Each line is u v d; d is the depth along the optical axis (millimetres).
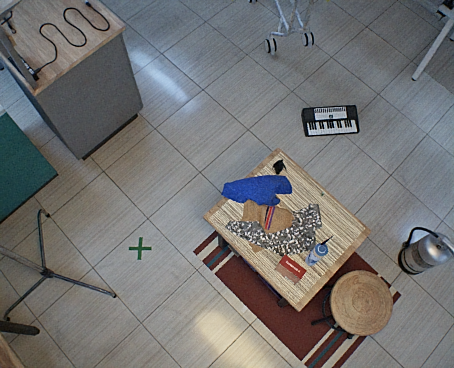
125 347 2445
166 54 3212
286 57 3222
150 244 2676
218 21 3340
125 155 2897
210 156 2906
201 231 2714
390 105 3086
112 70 2415
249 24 3335
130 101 2779
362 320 2042
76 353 2423
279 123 3009
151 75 3140
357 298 2081
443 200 2820
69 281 2434
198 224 2730
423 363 2435
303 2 3436
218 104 3057
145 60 3190
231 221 2097
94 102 2499
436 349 2463
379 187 2848
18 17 2230
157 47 3236
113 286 2575
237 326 2506
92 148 2829
